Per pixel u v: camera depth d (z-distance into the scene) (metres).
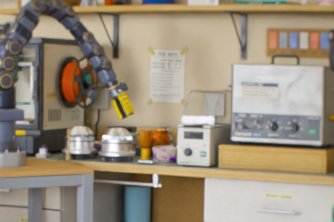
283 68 3.222
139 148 3.955
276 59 3.743
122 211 3.985
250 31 3.777
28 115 4.072
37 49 3.604
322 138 3.190
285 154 3.207
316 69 3.172
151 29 3.961
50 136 3.714
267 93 3.255
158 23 3.945
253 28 3.770
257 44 3.770
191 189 3.925
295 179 3.118
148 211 3.922
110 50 4.051
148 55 3.978
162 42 3.945
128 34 4.008
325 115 3.187
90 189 3.141
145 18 3.968
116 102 3.400
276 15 3.724
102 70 3.363
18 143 3.632
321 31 3.643
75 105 3.842
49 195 3.549
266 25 3.746
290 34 3.696
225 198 3.253
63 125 3.798
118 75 4.046
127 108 3.355
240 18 3.790
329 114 3.233
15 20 3.184
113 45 4.008
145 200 3.904
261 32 3.758
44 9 3.245
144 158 3.458
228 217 3.255
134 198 3.895
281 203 3.169
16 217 3.620
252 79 3.274
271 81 3.245
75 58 3.816
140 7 3.727
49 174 3.063
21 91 4.076
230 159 3.293
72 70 3.727
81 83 3.743
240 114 3.302
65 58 3.776
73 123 3.867
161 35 3.944
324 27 3.645
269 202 3.186
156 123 3.992
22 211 3.606
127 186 3.912
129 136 3.493
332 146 3.323
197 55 3.885
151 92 3.986
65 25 3.343
